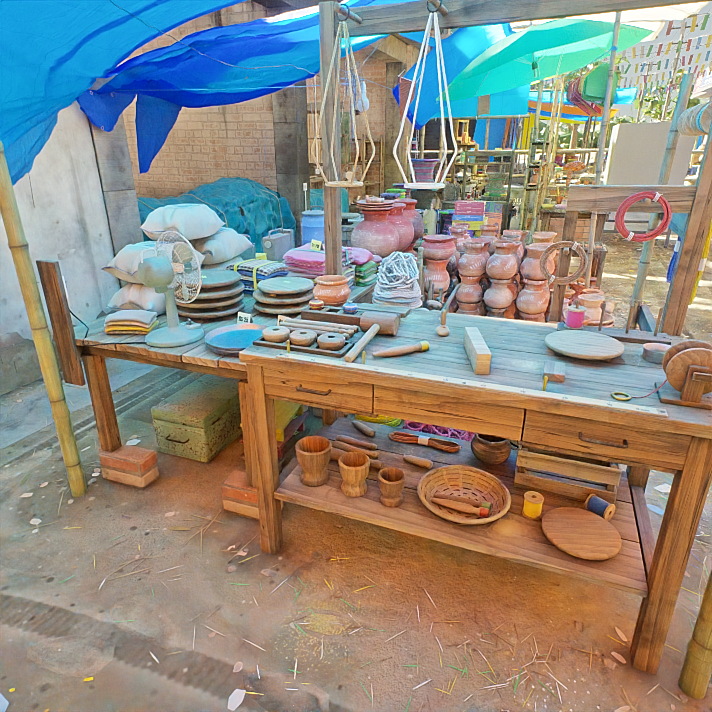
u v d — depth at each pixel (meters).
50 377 2.024
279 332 1.660
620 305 4.885
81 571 1.849
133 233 3.906
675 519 1.314
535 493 1.696
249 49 3.413
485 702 1.413
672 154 2.035
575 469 1.734
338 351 1.620
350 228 4.181
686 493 1.282
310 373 1.541
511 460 1.998
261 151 6.256
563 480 1.860
